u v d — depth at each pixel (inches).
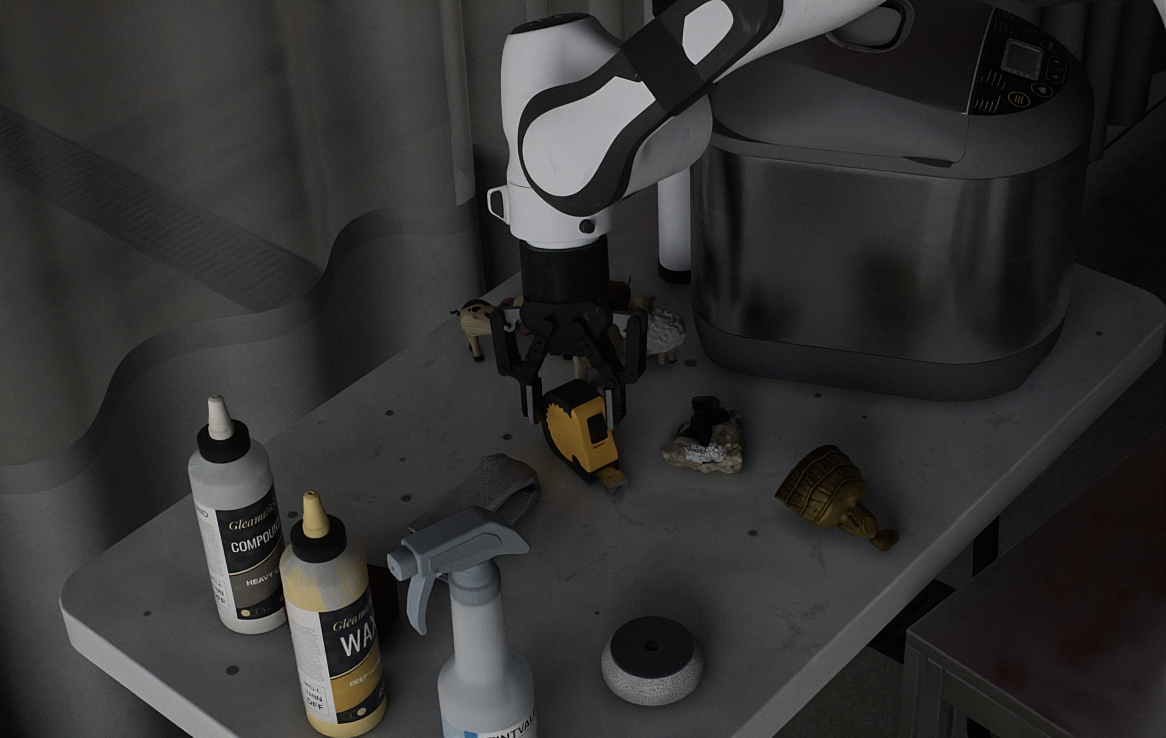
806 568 63.46
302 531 55.11
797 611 61.94
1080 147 64.93
